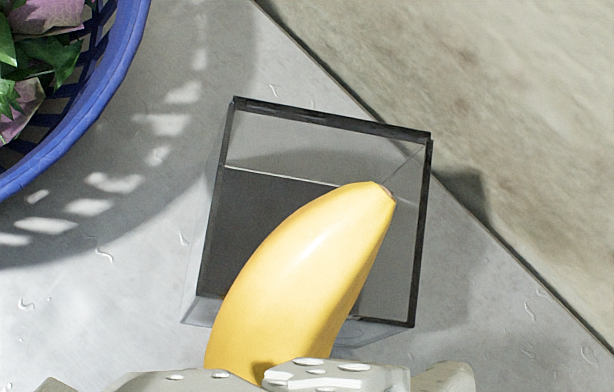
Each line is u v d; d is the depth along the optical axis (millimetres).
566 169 380
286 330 271
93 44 372
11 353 362
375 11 401
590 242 405
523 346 409
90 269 378
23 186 304
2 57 316
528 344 409
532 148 387
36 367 362
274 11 470
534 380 405
